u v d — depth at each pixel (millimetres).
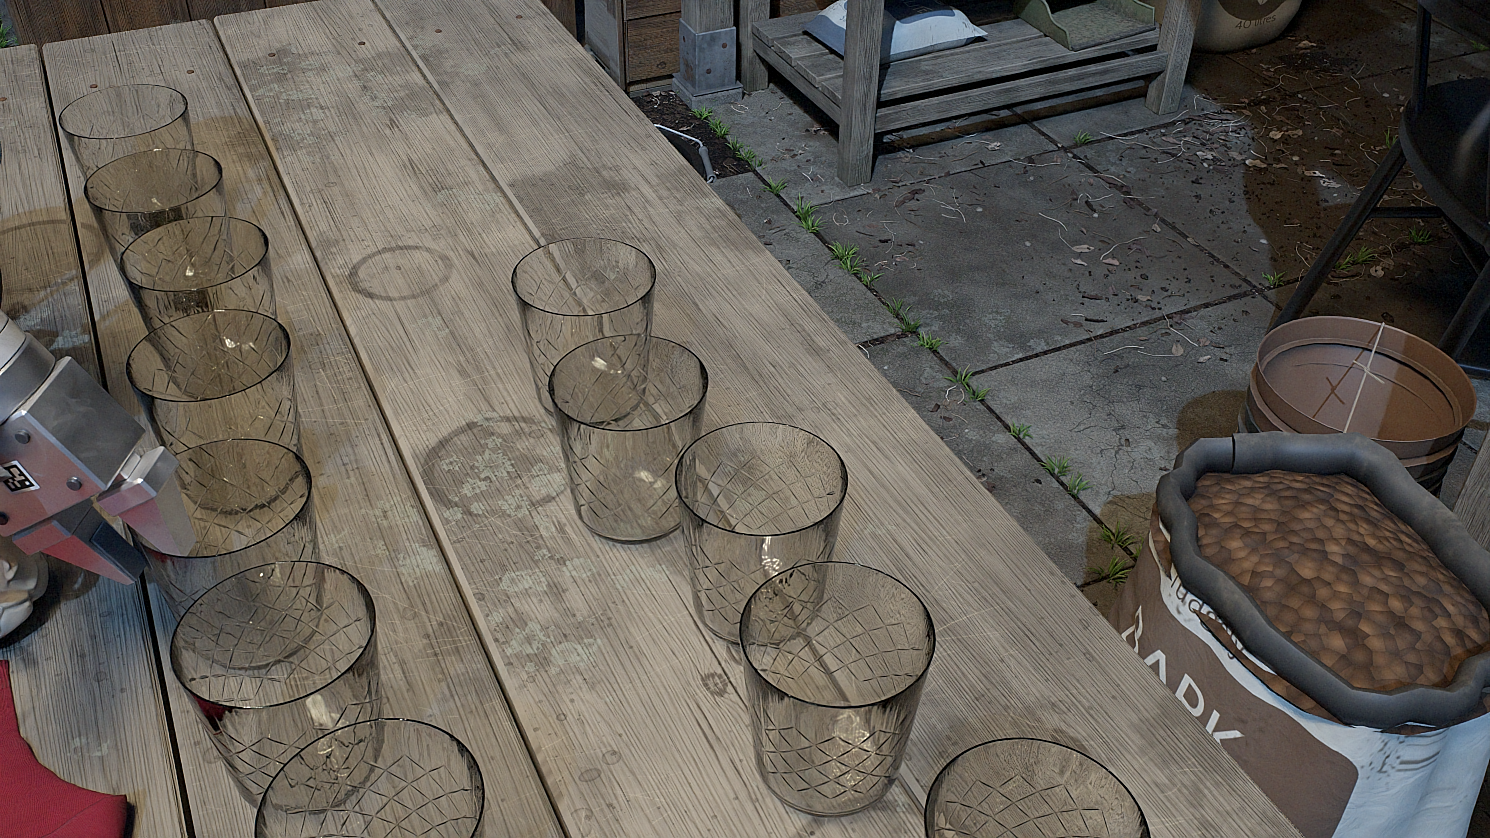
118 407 620
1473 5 1595
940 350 2247
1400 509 1287
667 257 998
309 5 1345
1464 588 1213
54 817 618
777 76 3042
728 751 656
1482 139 1884
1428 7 1661
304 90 1199
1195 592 1200
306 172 1086
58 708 669
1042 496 1971
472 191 1067
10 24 3191
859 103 2555
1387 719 1085
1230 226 2571
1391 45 3225
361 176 1083
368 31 1299
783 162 2733
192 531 649
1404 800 1163
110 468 604
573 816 626
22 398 581
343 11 1335
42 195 1051
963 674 696
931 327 2296
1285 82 3065
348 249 999
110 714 666
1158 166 2751
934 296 2368
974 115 2910
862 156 2630
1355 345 1636
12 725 658
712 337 921
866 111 2573
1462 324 1756
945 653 706
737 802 634
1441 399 1582
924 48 2739
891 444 836
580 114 1172
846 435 842
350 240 1008
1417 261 2486
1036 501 1963
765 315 942
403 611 723
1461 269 2467
